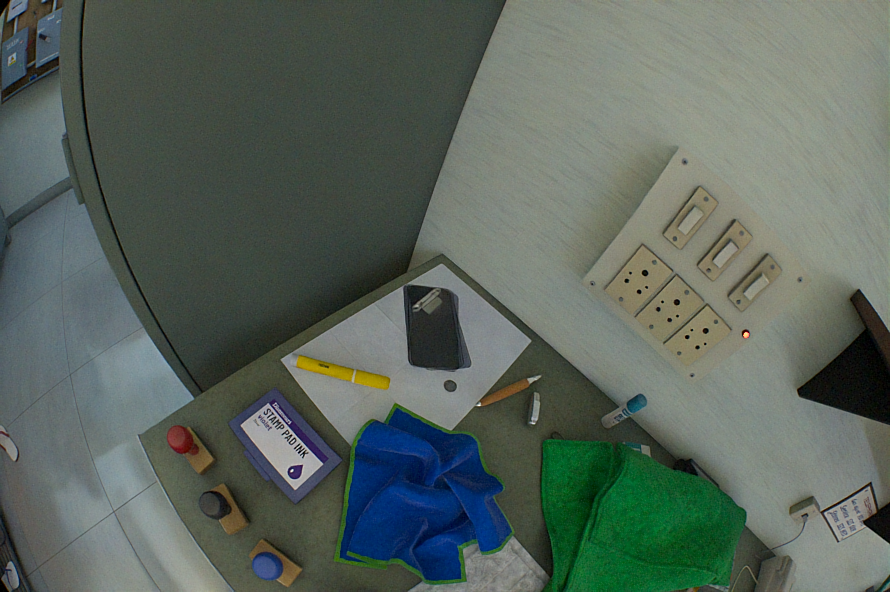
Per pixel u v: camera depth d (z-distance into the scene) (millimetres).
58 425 482
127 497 530
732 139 236
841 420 207
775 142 201
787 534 292
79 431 538
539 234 453
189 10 103
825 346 222
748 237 223
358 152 344
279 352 362
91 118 93
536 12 297
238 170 237
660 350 341
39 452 355
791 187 207
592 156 355
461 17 287
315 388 350
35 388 466
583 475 370
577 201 395
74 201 1033
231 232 275
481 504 287
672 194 265
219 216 251
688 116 259
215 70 156
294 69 209
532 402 422
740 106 212
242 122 208
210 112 178
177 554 512
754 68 178
